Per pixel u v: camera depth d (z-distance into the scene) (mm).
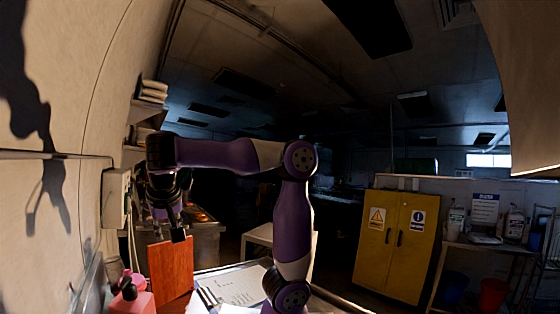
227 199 4864
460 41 1298
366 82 2753
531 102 132
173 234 241
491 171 4333
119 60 414
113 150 617
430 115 3309
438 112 3226
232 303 464
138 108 916
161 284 392
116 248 706
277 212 272
